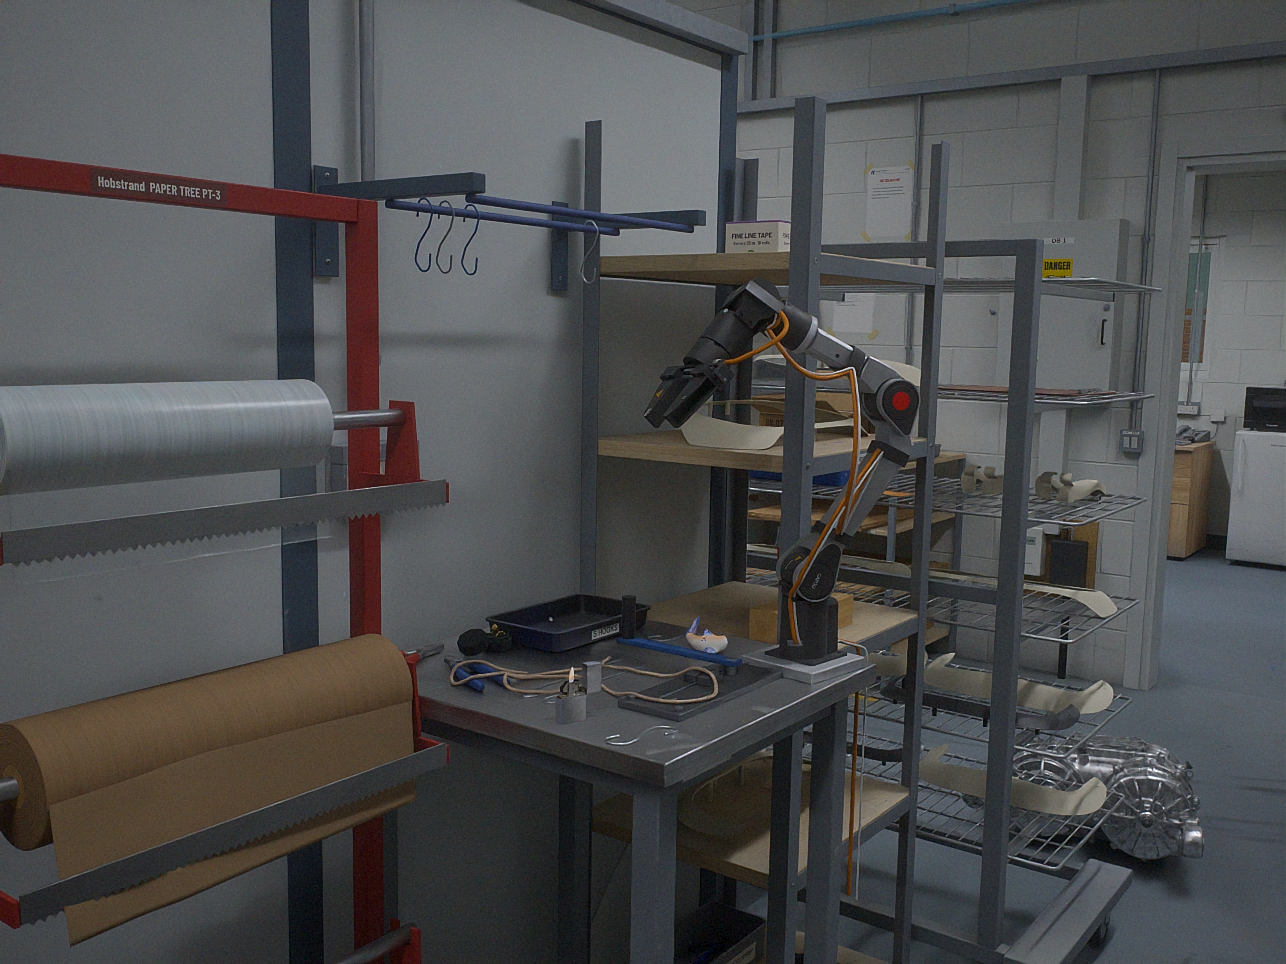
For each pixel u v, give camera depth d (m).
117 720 1.184
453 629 1.965
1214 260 8.093
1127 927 2.875
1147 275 4.688
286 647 1.696
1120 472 4.815
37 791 1.115
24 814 1.134
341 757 1.380
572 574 2.201
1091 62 4.692
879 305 5.367
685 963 2.292
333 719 1.370
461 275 1.908
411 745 1.469
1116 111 4.701
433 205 1.666
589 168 2.083
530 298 2.042
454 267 1.894
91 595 1.459
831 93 5.357
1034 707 2.648
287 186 1.628
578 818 2.126
